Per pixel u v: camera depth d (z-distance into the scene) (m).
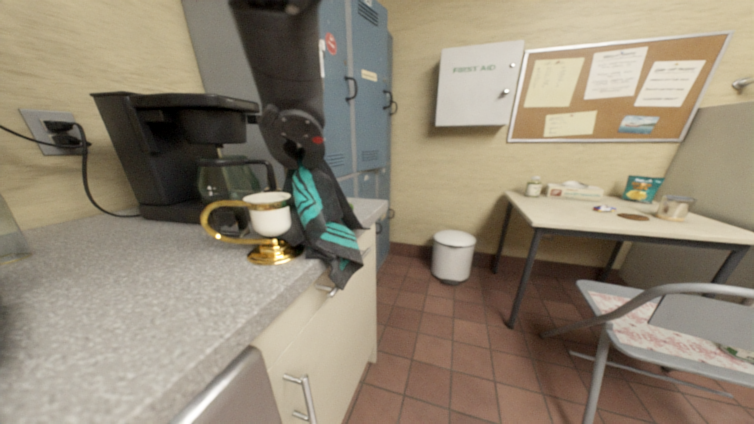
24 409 0.161
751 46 0.994
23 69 0.464
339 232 0.411
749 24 0.974
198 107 0.431
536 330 1.155
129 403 0.164
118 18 0.579
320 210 0.371
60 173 0.523
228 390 0.230
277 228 0.342
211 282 0.303
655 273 1.213
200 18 0.695
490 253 1.675
